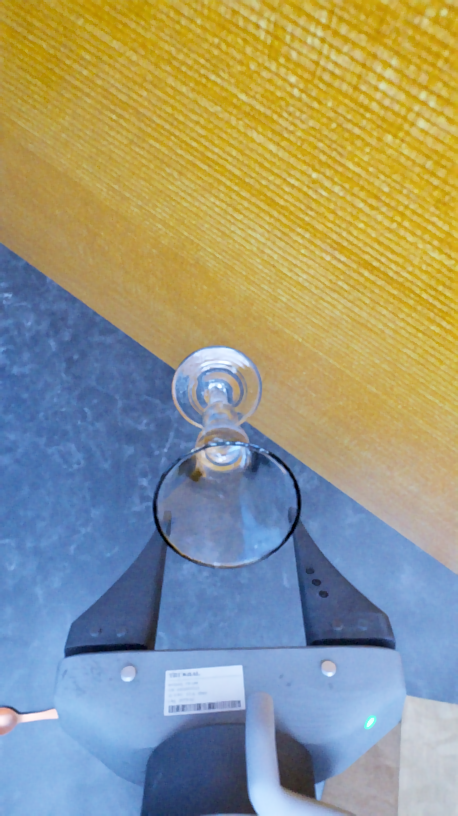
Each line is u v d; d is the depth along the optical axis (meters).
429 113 0.232
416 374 0.378
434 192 0.259
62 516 0.604
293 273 0.375
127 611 0.235
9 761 0.525
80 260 0.592
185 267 0.461
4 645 0.557
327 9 0.225
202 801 0.159
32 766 0.526
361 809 0.540
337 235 0.321
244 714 0.191
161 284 0.515
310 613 0.233
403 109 0.237
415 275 0.307
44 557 0.588
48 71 0.370
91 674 0.206
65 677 0.206
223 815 0.145
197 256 0.436
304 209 0.321
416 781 0.551
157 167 0.378
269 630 0.586
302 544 0.270
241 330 0.487
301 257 0.357
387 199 0.279
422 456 0.462
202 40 0.274
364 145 0.263
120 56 0.318
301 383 0.495
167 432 0.648
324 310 0.386
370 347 0.387
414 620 0.604
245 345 0.505
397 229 0.290
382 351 0.382
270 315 0.437
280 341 0.459
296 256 0.359
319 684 0.199
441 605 0.613
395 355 0.376
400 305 0.334
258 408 0.606
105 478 0.623
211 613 0.586
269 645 0.581
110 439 0.638
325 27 0.231
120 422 0.646
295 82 0.260
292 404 0.542
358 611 0.232
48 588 0.579
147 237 0.462
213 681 0.201
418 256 0.295
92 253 0.558
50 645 0.561
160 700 0.196
